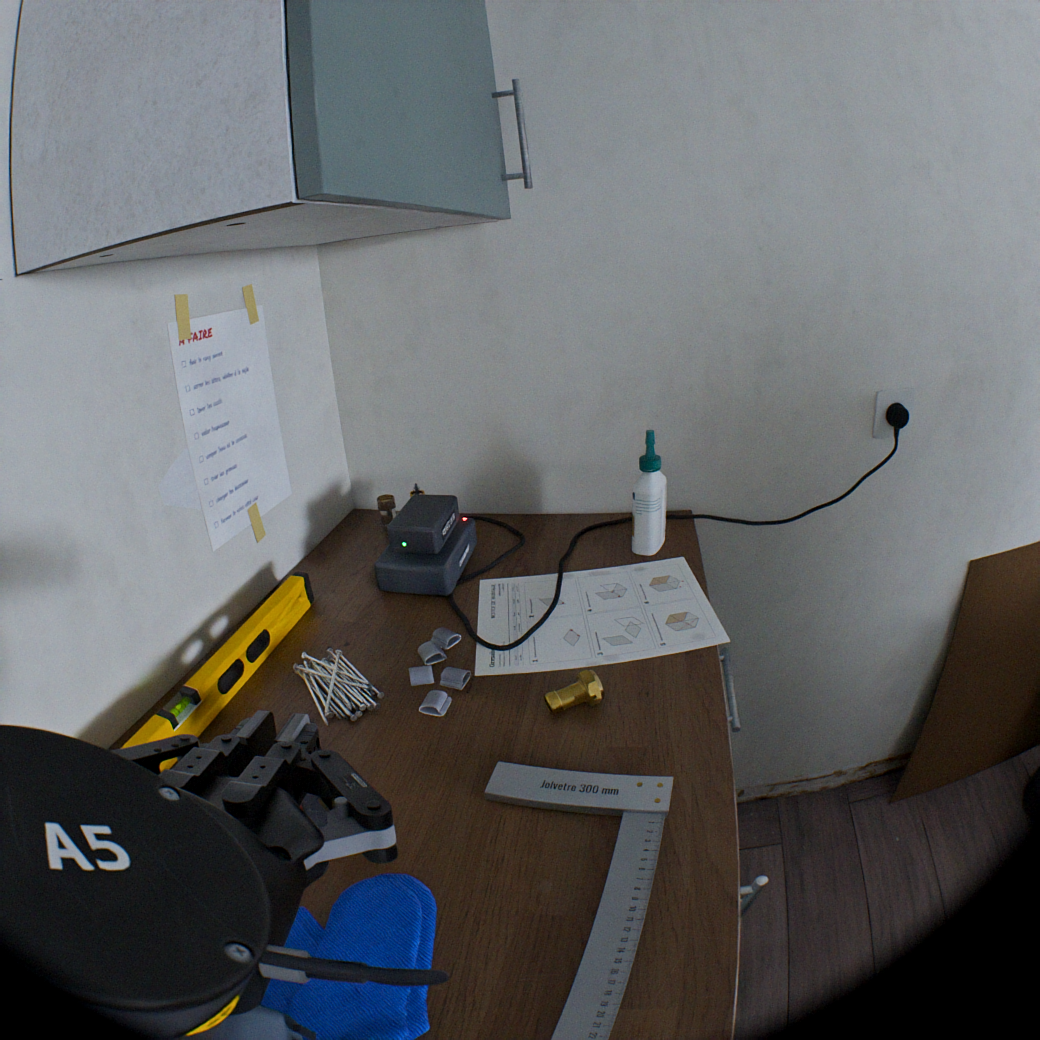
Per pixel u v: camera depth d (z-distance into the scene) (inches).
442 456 39.80
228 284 29.69
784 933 21.33
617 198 33.42
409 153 17.83
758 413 33.41
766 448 33.63
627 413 35.79
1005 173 24.56
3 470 15.48
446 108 22.22
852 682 34.25
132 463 22.11
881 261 29.22
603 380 35.82
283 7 11.81
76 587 17.90
